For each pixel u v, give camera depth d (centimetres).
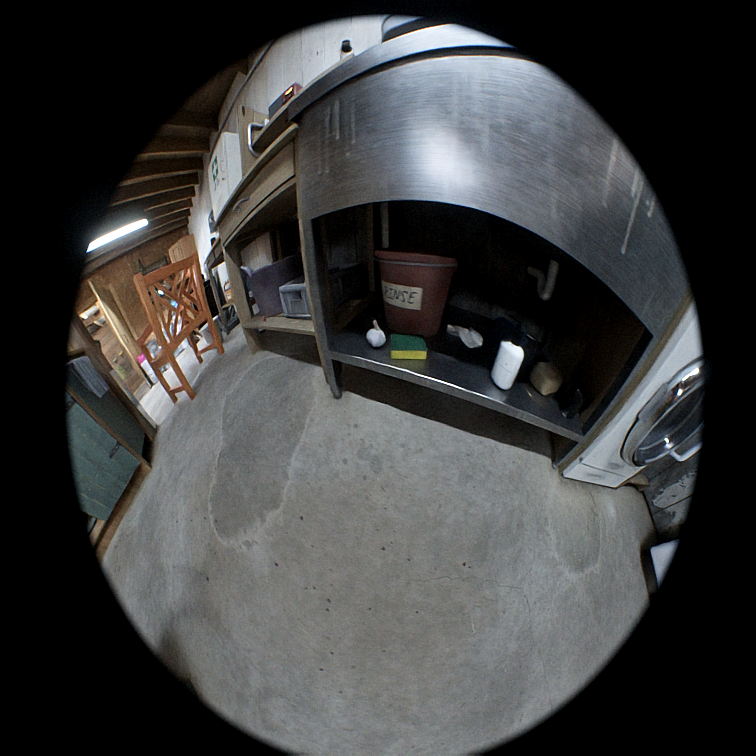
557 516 27.6
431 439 55.1
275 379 76.0
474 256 60.8
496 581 22.6
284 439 54.6
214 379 80.8
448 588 25.0
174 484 28.3
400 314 52.1
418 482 46.1
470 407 63.0
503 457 47.9
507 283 59.9
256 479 43.2
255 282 59.2
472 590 23.0
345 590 25.8
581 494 27.6
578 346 34.7
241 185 19.7
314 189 20.4
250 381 76.2
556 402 36.1
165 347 37.5
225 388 73.6
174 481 29.2
